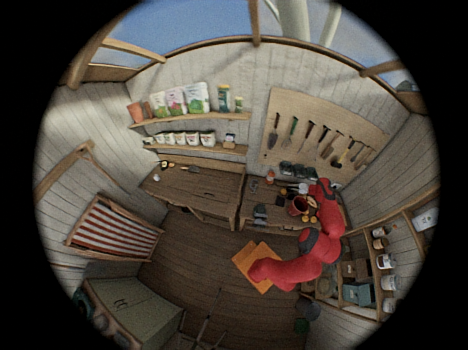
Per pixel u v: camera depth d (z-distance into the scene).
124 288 0.498
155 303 0.573
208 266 1.156
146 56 0.265
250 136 0.817
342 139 0.561
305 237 0.305
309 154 0.774
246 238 1.455
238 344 0.432
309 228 0.323
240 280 1.044
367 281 0.295
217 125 0.797
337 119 0.477
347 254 0.591
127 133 0.738
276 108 0.580
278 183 1.072
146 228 1.104
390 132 0.307
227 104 0.563
